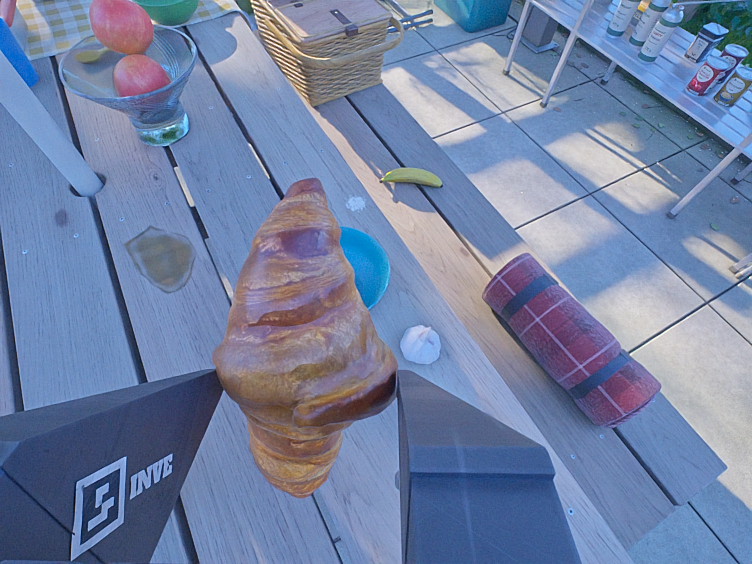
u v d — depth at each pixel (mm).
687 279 1502
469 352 526
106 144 696
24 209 619
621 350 726
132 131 715
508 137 1867
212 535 415
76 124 719
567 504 441
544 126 1916
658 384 692
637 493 722
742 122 1414
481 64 2157
